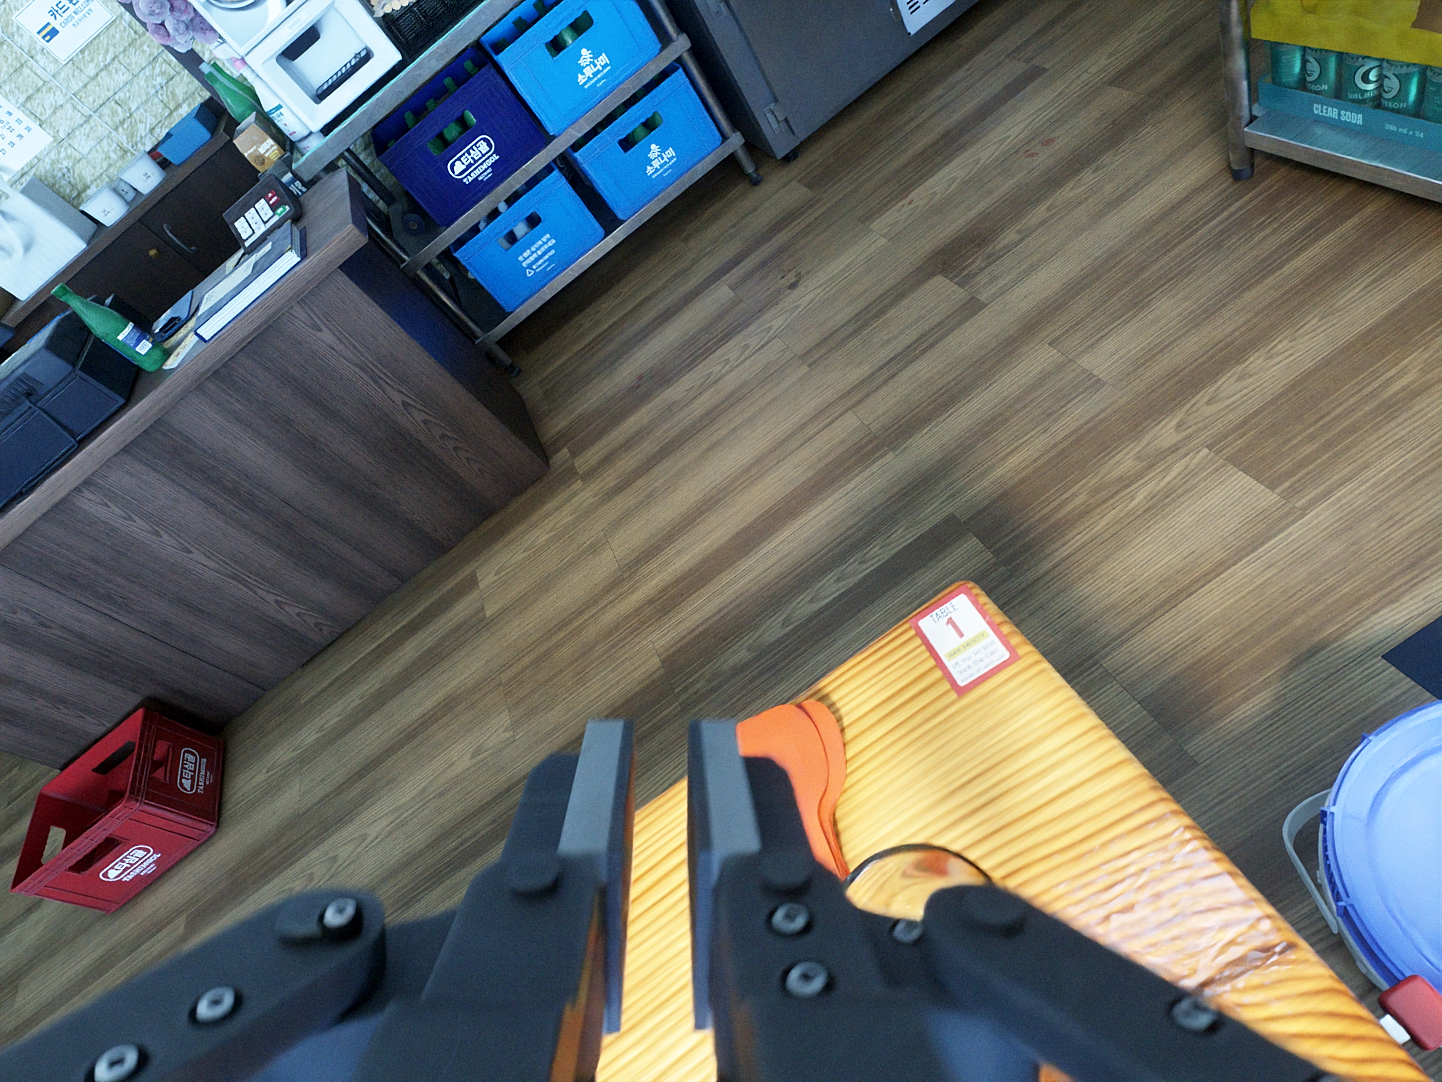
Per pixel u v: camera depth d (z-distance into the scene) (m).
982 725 0.456
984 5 2.361
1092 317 1.519
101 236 2.729
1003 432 1.476
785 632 1.474
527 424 2.239
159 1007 0.062
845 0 2.139
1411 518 1.064
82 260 2.749
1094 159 1.757
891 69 2.330
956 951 0.070
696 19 2.141
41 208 2.690
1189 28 1.840
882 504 1.525
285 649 2.165
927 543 1.426
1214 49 1.759
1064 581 1.259
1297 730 0.998
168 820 1.920
